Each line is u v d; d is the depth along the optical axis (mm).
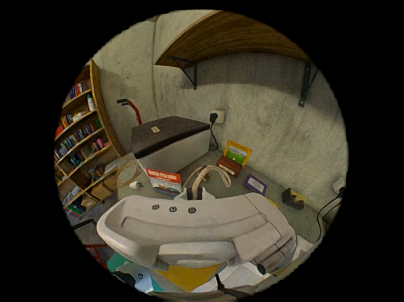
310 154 115
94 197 375
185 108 531
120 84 387
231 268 60
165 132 251
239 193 254
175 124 328
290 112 136
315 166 99
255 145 307
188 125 313
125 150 868
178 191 219
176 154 271
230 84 244
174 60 190
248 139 321
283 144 205
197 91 379
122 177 269
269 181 283
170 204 73
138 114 482
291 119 144
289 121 153
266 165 299
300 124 122
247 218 52
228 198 85
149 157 193
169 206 69
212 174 327
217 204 75
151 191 246
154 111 960
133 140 209
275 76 105
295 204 139
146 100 779
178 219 54
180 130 264
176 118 437
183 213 62
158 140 203
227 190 266
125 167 318
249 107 248
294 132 152
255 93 199
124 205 51
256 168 348
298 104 96
